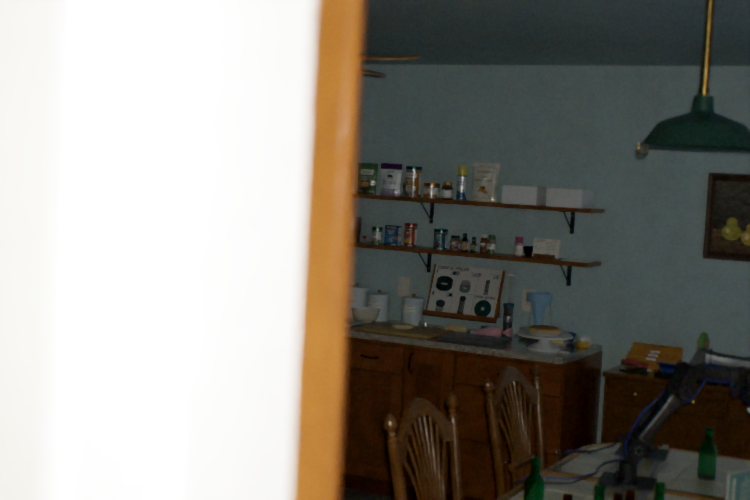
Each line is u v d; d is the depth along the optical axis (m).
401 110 7.232
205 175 0.711
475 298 6.943
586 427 6.533
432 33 5.510
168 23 0.686
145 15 0.695
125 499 0.714
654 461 4.616
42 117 0.752
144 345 0.705
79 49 0.709
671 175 6.464
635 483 4.117
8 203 0.768
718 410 5.945
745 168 6.278
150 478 0.703
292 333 0.808
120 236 0.708
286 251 0.794
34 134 0.756
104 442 0.718
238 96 0.734
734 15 4.432
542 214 6.823
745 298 6.299
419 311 7.080
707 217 6.354
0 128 0.770
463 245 6.877
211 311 0.726
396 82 7.242
